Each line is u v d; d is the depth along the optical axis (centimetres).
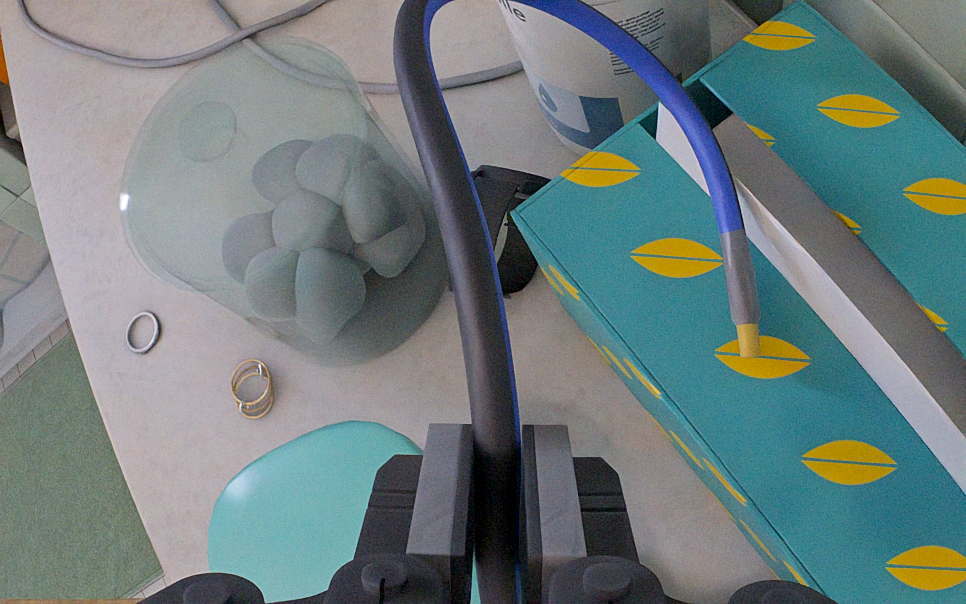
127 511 128.4
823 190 21.8
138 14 44.2
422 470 11.0
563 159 33.7
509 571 12.4
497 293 12.0
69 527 130.4
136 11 44.4
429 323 32.9
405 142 35.9
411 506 10.8
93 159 41.1
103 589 124.9
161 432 34.5
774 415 20.3
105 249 38.8
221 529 25.0
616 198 23.3
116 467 131.6
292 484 24.6
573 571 8.7
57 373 141.5
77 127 42.4
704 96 25.0
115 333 36.9
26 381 143.2
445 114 13.3
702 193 22.7
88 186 40.6
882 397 19.7
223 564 24.5
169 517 33.1
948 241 20.4
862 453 19.4
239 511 24.9
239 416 33.8
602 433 29.8
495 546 12.1
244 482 25.3
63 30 46.1
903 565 18.2
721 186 20.4
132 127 41.0
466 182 12.5
